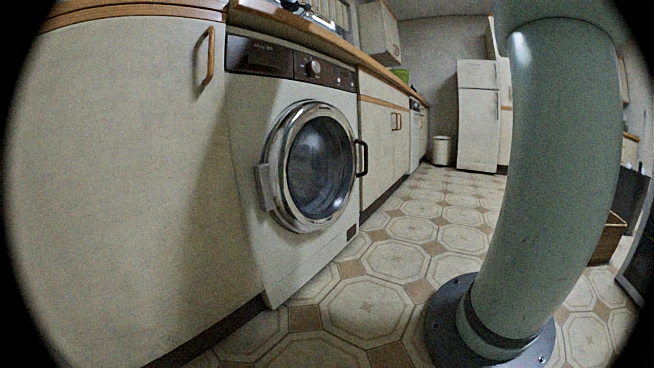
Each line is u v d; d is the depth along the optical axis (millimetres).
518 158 253
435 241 876
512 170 278
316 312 545
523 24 144
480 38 1823
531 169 217
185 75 249
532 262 206
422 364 323
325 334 461
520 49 179
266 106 439
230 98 355
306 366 354
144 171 221
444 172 2155
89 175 134
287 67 433
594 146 99
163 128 240
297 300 597
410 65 2612
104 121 145
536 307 185
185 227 293
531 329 188
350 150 739
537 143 198
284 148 452
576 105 112
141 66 175
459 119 1984
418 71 2577
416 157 1925
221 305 356
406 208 1283
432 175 2051
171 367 235
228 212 374
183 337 258
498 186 1539
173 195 271
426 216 1143
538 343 198
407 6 1933
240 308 466
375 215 1219
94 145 137
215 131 327
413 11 2046
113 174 173
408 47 2517
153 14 148
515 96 241
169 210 266
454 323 390
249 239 445
